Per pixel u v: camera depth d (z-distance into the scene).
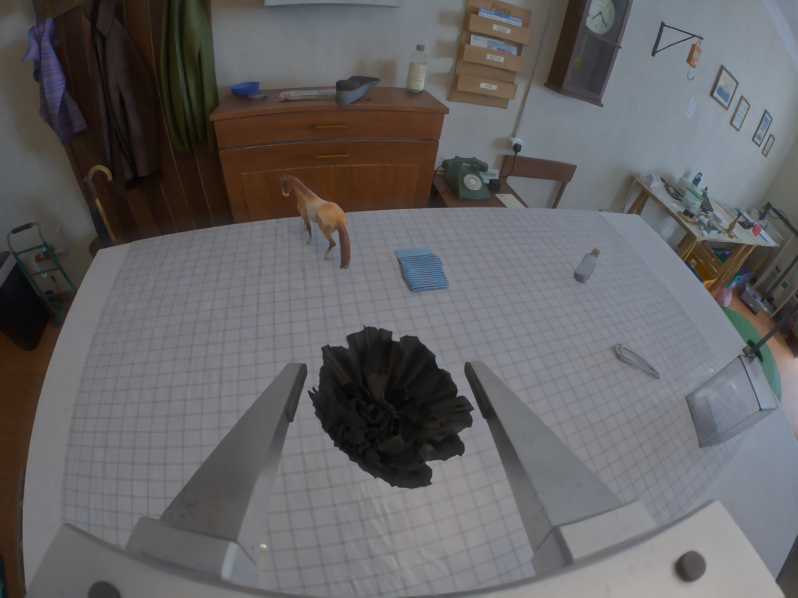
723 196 2.191
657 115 1.435
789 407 1.431
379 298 0.613
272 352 0.506
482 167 1.392
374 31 0.975
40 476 0.252
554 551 0.054
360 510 0.363
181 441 0.378
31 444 0.277
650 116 1.440
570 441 0.452
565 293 0.689
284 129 0.949
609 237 0.903
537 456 0.083
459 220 0.827
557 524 0.060
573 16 0.931
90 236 1.220
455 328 0.586
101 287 0.536
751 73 1.083
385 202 1.279
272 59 0.965
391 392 0.121
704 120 1.468
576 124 1.455
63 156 0.860
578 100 1.339
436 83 1.198
